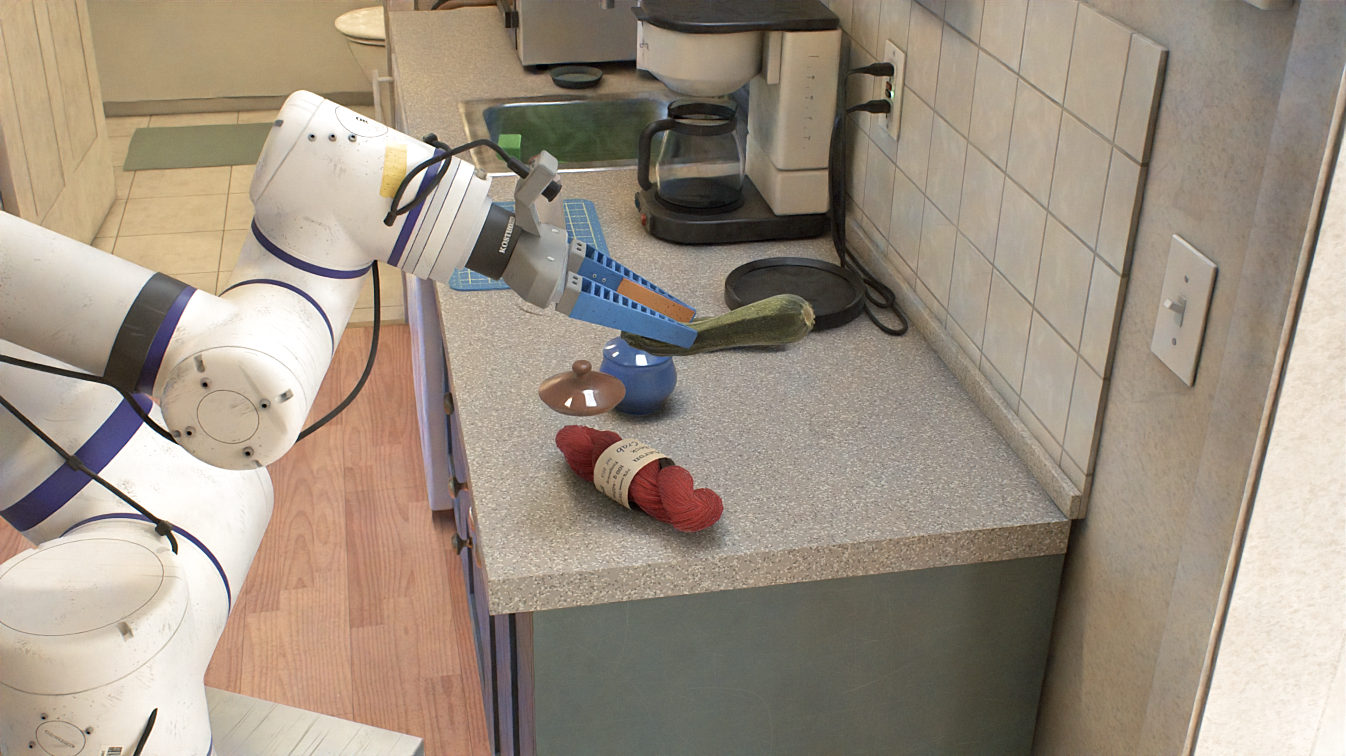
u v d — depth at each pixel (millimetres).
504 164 2380
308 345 1125
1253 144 1189
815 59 2017
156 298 1086
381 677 2699
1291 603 1289
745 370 1791
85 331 1072
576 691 1494
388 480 3277
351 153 1153
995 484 1579
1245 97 1195
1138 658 1439
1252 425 1202
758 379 1772
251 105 5435
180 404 1070
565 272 1226
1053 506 1544
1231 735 1351
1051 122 1513
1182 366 1311
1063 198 1500
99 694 1122
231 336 1076
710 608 1480
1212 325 1267
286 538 3075
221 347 1063
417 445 3409
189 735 1204
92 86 4418
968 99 1712
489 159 2398
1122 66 1365
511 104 2647
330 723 1450
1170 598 1371
